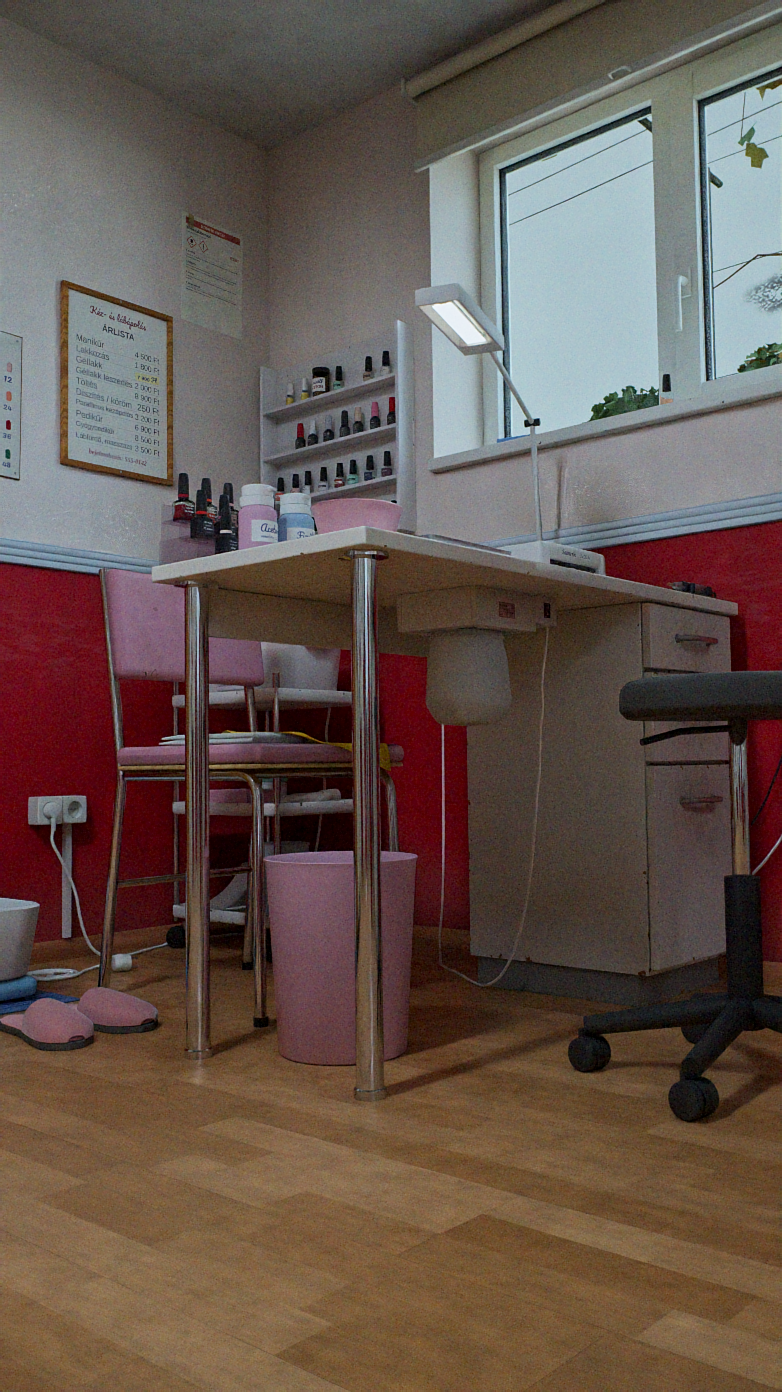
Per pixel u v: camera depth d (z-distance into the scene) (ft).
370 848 5.229
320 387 10.410
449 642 6.540
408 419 9.836
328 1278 3.382
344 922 5.759
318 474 10.598
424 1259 3.503
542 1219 3.798
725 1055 5.877
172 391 10.168
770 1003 5.350
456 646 6.507
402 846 9.837
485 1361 2.900
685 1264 3.443
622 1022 5.569
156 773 7.324
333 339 10.571
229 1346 2.993
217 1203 3.976
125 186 9.963
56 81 9.502
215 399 10.595
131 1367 2.895
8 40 9.191
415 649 7.531
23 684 9.024
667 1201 3.938
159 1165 4.365
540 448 9.031
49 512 9.266
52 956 9.034
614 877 7.154
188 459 10.331
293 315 10.926
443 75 9.618
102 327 9.697
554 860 7.441
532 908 7.539
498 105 9.367
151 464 10.003
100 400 9.648
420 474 9.843
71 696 9.336
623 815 7.128
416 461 9.877
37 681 9.116
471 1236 3.669
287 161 11.051
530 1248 3.572
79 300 9.542
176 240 10.347
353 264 10.438
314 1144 4.582
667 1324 3.078
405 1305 3.207
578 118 9.726
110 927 7.540
